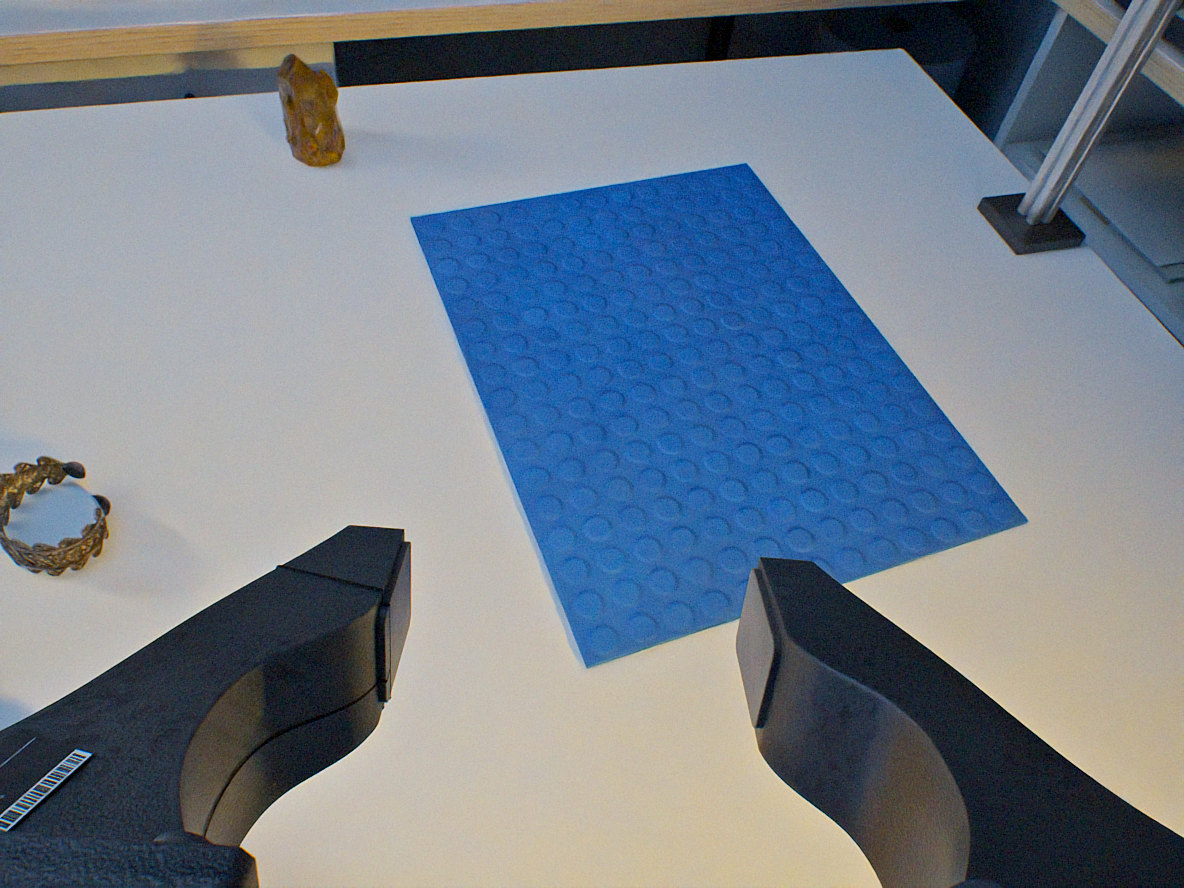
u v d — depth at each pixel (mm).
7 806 78
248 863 66
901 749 104
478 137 711
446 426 523
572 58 1618
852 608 123
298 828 379
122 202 625
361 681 114
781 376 568
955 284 646
